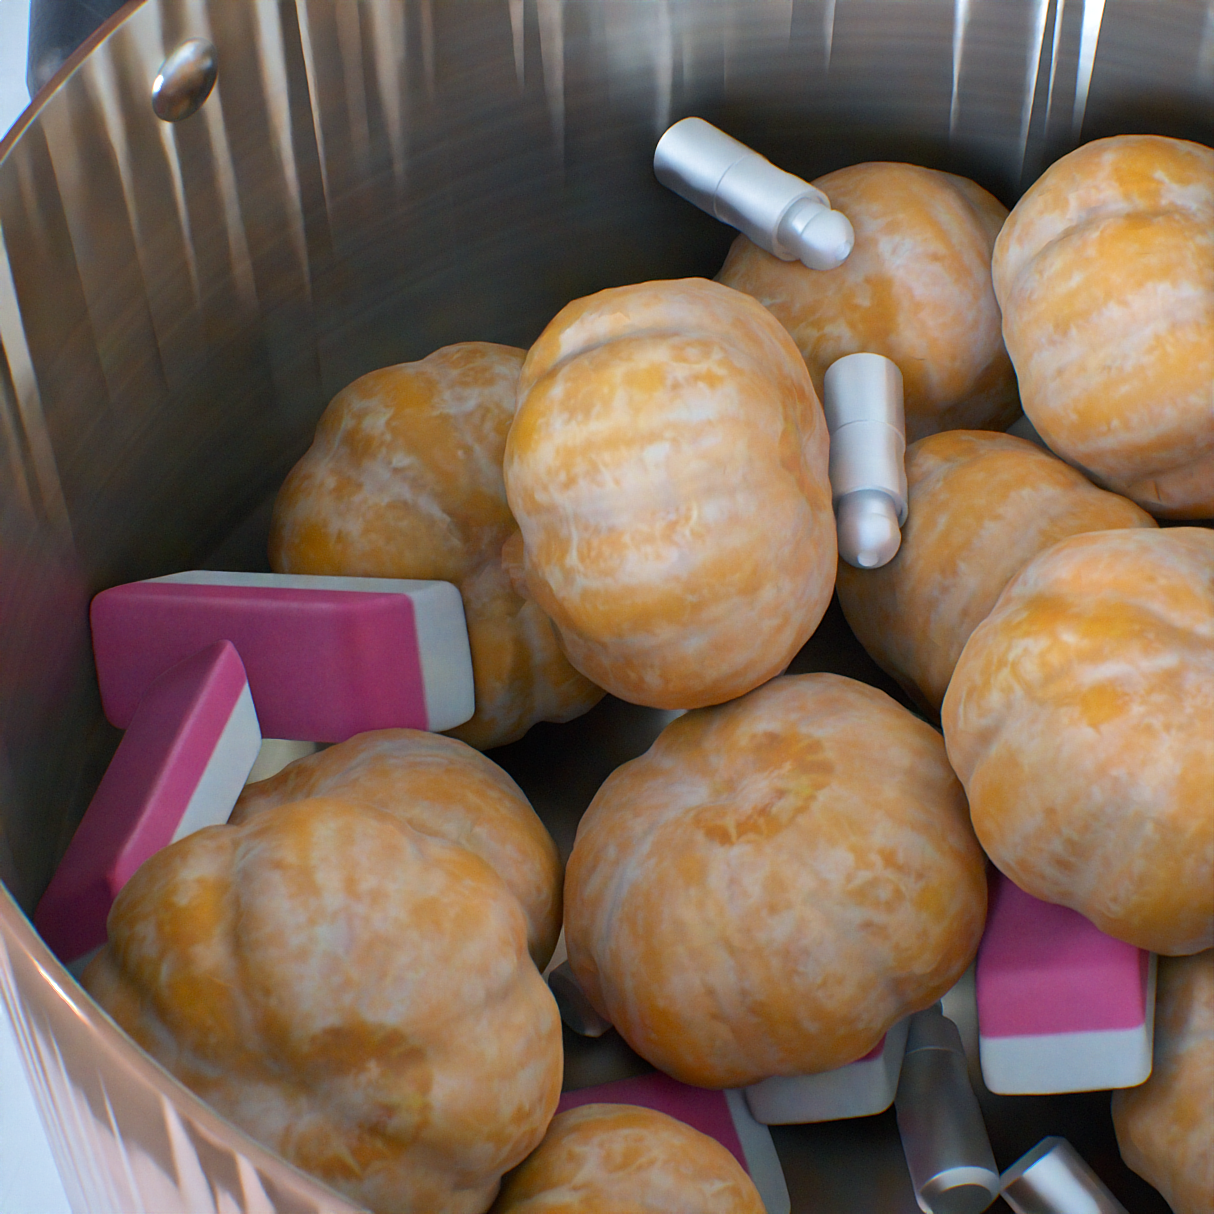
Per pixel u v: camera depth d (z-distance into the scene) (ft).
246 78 1.434
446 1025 1.228
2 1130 1.488
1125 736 1.283
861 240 1.549
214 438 1.572
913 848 1.342
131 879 1.280
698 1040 1.353
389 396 1.517
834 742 1.370
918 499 1.486
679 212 1.666
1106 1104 1.482
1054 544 1.371
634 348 1.358
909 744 1.379
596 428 1.346
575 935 1.394
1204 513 1.507
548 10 1.525
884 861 1.334
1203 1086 1.353
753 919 1.331
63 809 1.526
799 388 1.416
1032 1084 1.368
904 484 1.478
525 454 1.368
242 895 1.235
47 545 1.439
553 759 1.603
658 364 1.352
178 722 1.425
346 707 1.482
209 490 1.593
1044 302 1.478
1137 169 1.484
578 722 1.616
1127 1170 1.461
